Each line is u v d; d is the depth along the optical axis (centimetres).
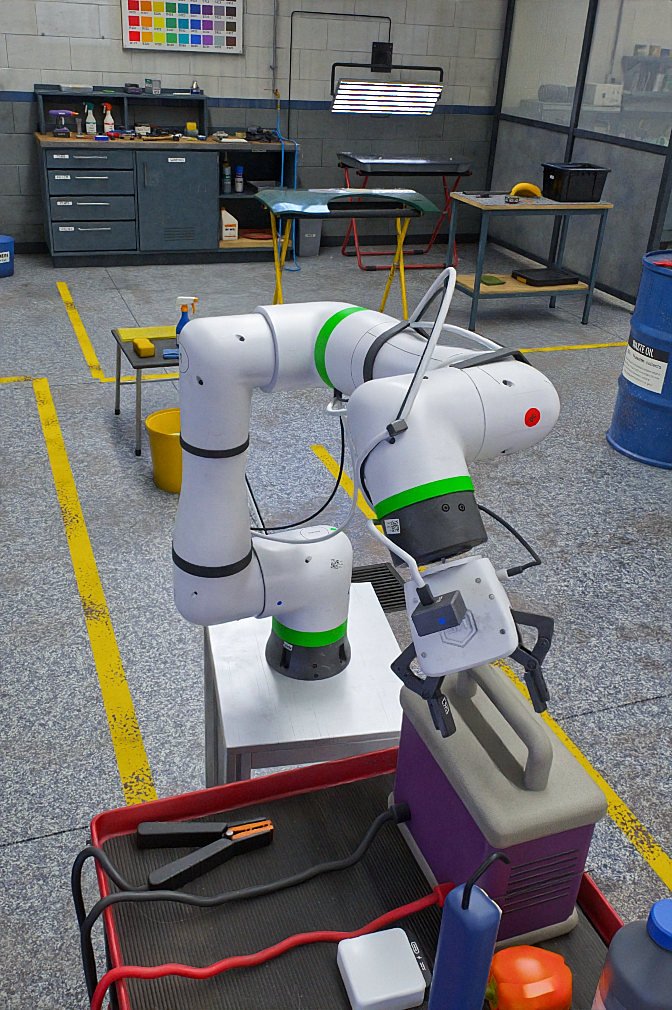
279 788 116.0
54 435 418.3
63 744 243.2
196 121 721.3
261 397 474.5
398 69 757.7
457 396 93.6
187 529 140.3
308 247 763.4
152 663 275.5
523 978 88.3
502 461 419.8
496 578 90.7
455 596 85.4
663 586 330.6
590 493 395.2
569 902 97.9
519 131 774.3
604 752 251.8
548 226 750.8
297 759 149.1
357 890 104.5
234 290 658.2
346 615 160.6
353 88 729.0
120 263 701.6
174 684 267.5
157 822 108.6
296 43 721.2
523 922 96.5
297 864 107.3
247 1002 91.9
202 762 240.1
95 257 693.2
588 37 673.2
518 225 792.0
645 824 229.4
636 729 261.0
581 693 274.0
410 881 106.0
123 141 659.8
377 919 99.2
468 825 93.7
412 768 106.0
